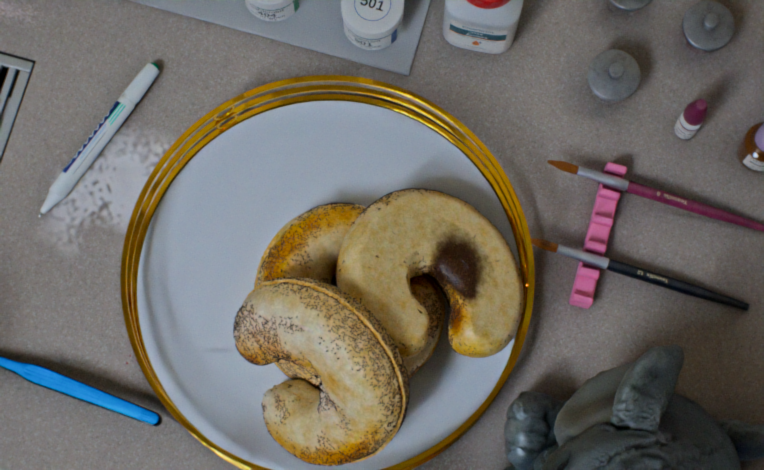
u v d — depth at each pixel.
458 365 1.169
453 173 1.200
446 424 1.159
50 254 1.191
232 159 1.202
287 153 1.203
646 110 1.216
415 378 1.167
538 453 1.103
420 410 1.161
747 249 1.192
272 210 1.194
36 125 1.212
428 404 1.162
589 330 1.179
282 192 1.197
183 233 1.190
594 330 1.179
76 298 1.183
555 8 1.234
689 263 1.190
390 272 1.099
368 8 1.186
